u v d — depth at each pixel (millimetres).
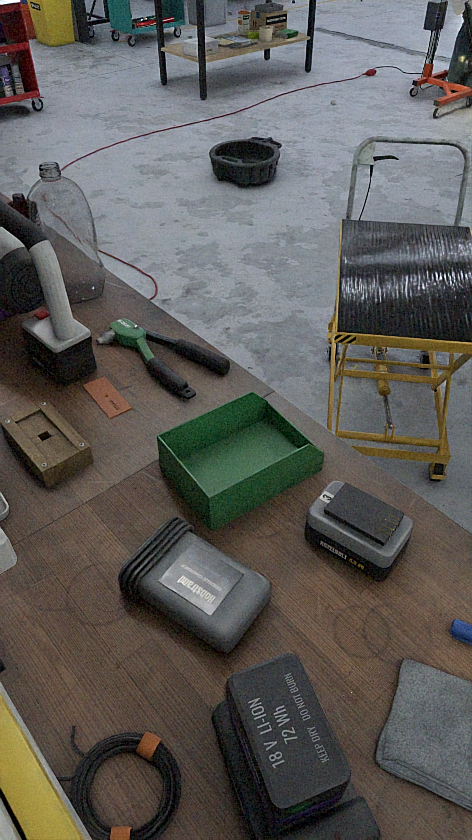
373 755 637
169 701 677
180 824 593
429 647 721
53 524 852
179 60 6143
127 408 1019
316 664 707
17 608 759
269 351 2688
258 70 5875
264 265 3223
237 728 585
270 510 868
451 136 4582
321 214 3652
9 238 1025
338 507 780
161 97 5283
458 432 2321
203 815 599
